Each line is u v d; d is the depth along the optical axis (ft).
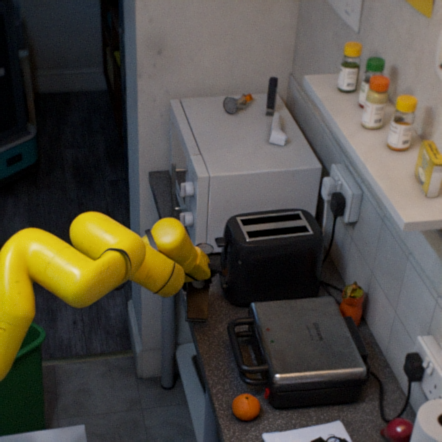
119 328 11.223
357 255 6.852
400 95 5.836
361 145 5.463
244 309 6.892
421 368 5.504
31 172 14.175
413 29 5.560
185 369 9.862
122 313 11.474
